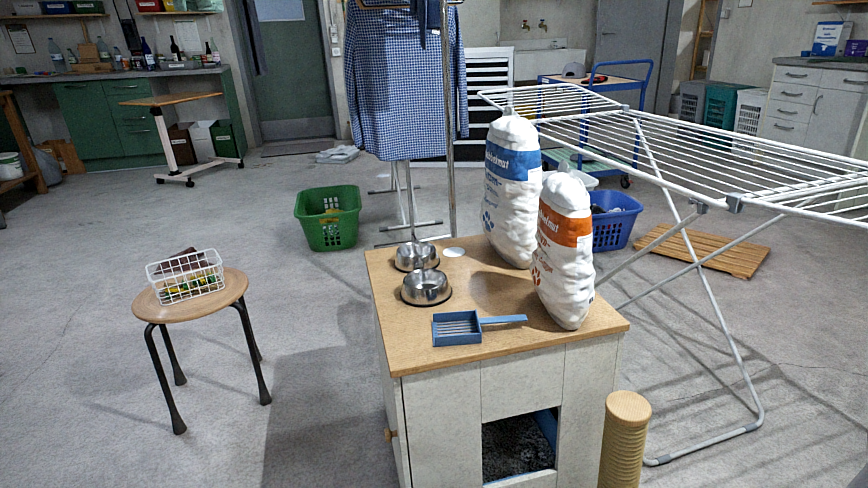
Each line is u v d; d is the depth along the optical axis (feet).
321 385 6.183
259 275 8.978
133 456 5.274
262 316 7.706
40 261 9.886
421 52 7.169
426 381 3.381
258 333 7.283
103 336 7.370
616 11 18.402
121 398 6.112
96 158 15.831
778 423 5.360
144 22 16.149
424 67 7.253
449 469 3.775
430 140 7.685
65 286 8.871
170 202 12.961
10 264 9.810
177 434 5.517
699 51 21.756
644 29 18.918
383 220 11.238
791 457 4.955
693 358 6.399
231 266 9.360
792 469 4.827
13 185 12.677
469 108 14.278
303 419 5.664
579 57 18.587
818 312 7.255
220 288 5.503
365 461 5.090
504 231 4.332
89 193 13.938
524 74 18.333
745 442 5.142
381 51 6.971
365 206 12.138
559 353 3.601
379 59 6.989
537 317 3.750
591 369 3.751
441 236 9.436
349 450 5.229
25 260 9.957
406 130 7.553
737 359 5.525
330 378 6.298
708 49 21.452
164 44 16.523
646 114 6.321
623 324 3.627
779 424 5.347
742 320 7.136
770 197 3.247
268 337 7.180
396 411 3.427
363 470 4.990
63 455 5.328
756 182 12.693
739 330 6.918
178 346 7.063
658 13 18.794
